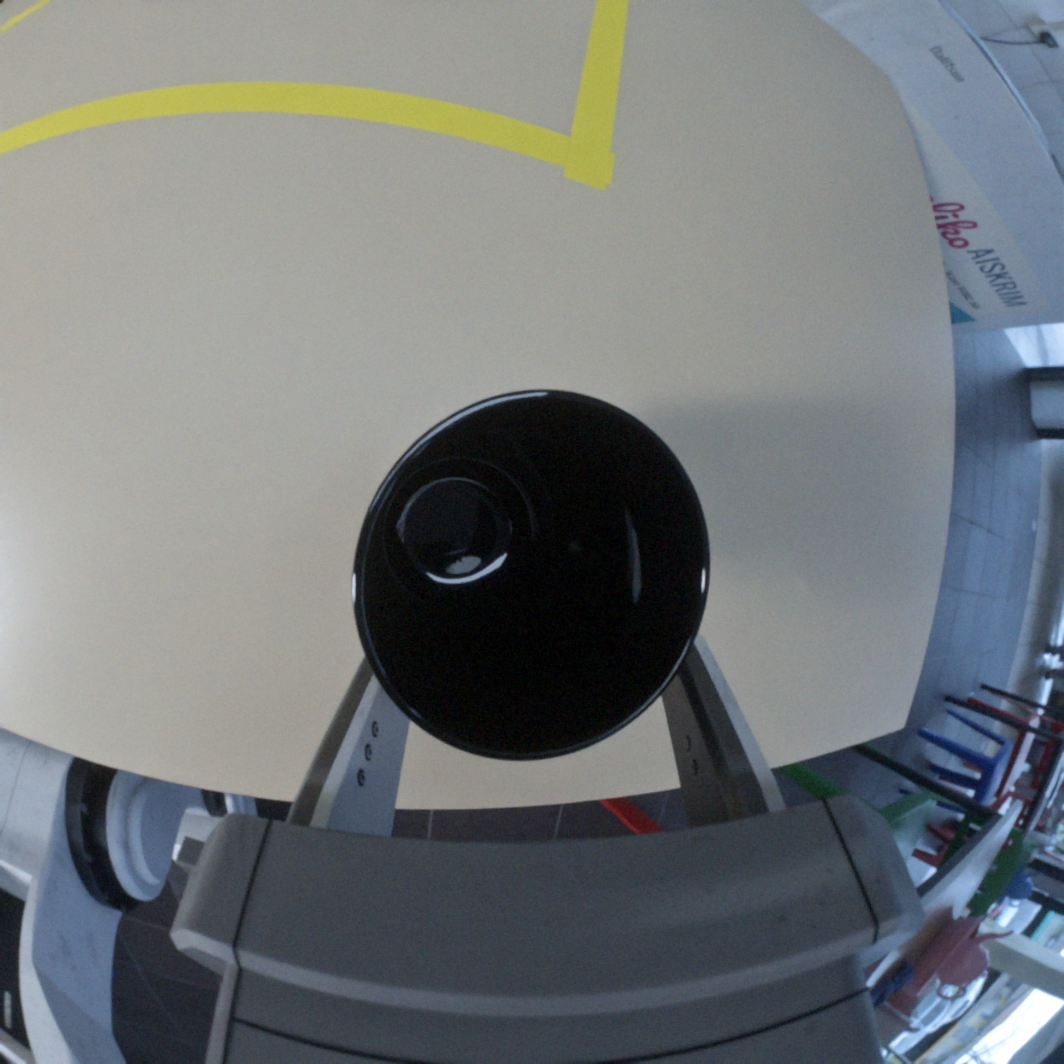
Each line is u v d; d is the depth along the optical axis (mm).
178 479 158
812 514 266
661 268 219
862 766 1492
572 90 193
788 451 255
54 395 132
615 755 235
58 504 138
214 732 170
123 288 138
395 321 182
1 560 125
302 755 184
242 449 167
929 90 332
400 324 182
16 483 127
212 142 140
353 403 180
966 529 1621
